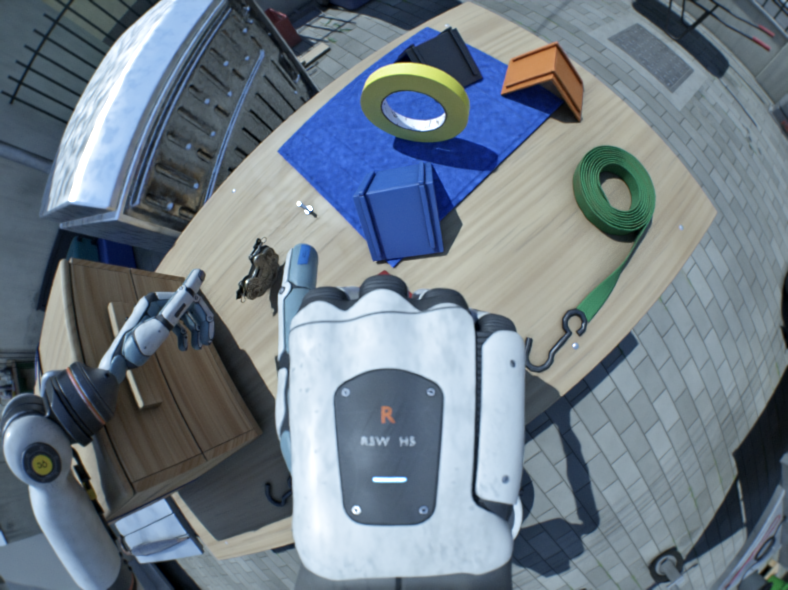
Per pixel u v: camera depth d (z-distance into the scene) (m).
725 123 0.751
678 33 0.820
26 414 0.083
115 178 0.355
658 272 0.275
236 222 0.431
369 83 0.260
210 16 0.412
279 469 0.372
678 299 0.840
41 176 0.853
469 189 0.342
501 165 0.340
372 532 0.053
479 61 0.356
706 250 0.806
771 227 0.644
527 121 0.332
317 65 1.383
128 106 0.345
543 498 0.901
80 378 0.135
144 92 0.359
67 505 0.087
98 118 0.317
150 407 0.227
